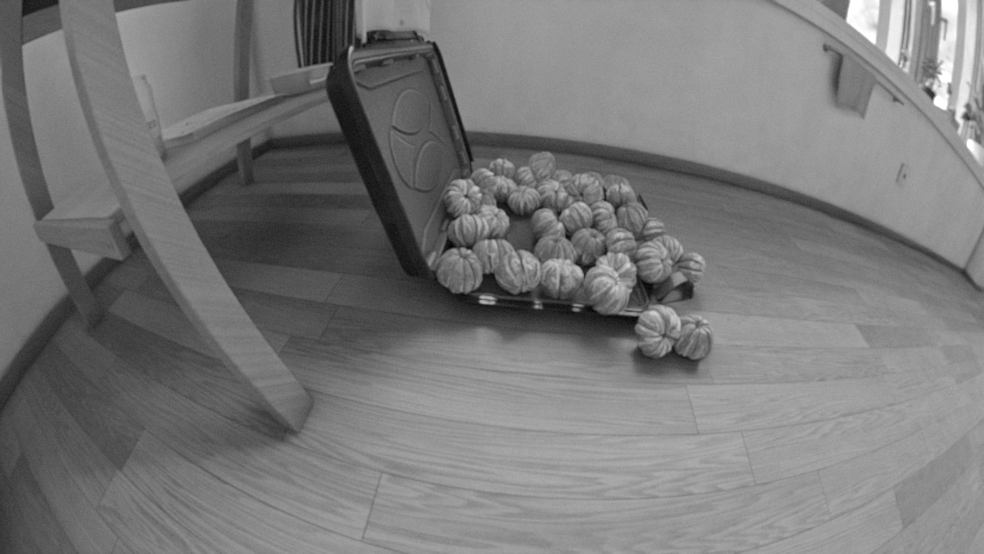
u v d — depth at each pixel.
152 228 0.158
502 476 0.267
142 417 0.254
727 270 0.512
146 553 0.141
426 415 0.313
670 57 0.726
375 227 0.589
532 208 0.574
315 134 1.005
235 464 0.245
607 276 0.369
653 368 0.356
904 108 0.469
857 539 0.131
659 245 0.421
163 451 0.232
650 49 0.727
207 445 0.253
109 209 0.164
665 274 0.419
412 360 0.366
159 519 0.174
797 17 0.516
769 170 0.836
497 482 0.262
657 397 0.325
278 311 0.416
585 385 0.342
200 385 0.308
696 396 0.321
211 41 0.640
